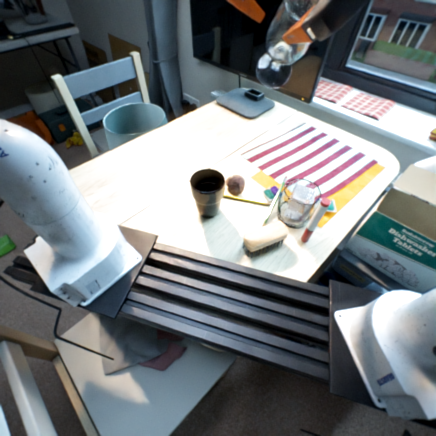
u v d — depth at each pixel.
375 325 0.321
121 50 1.790
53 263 0.382
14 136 0.245
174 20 1.204
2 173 0.243
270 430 0.907
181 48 1.339
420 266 0.474
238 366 1.035
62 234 0.332
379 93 0.954
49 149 0.276
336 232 0.561
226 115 0.883
